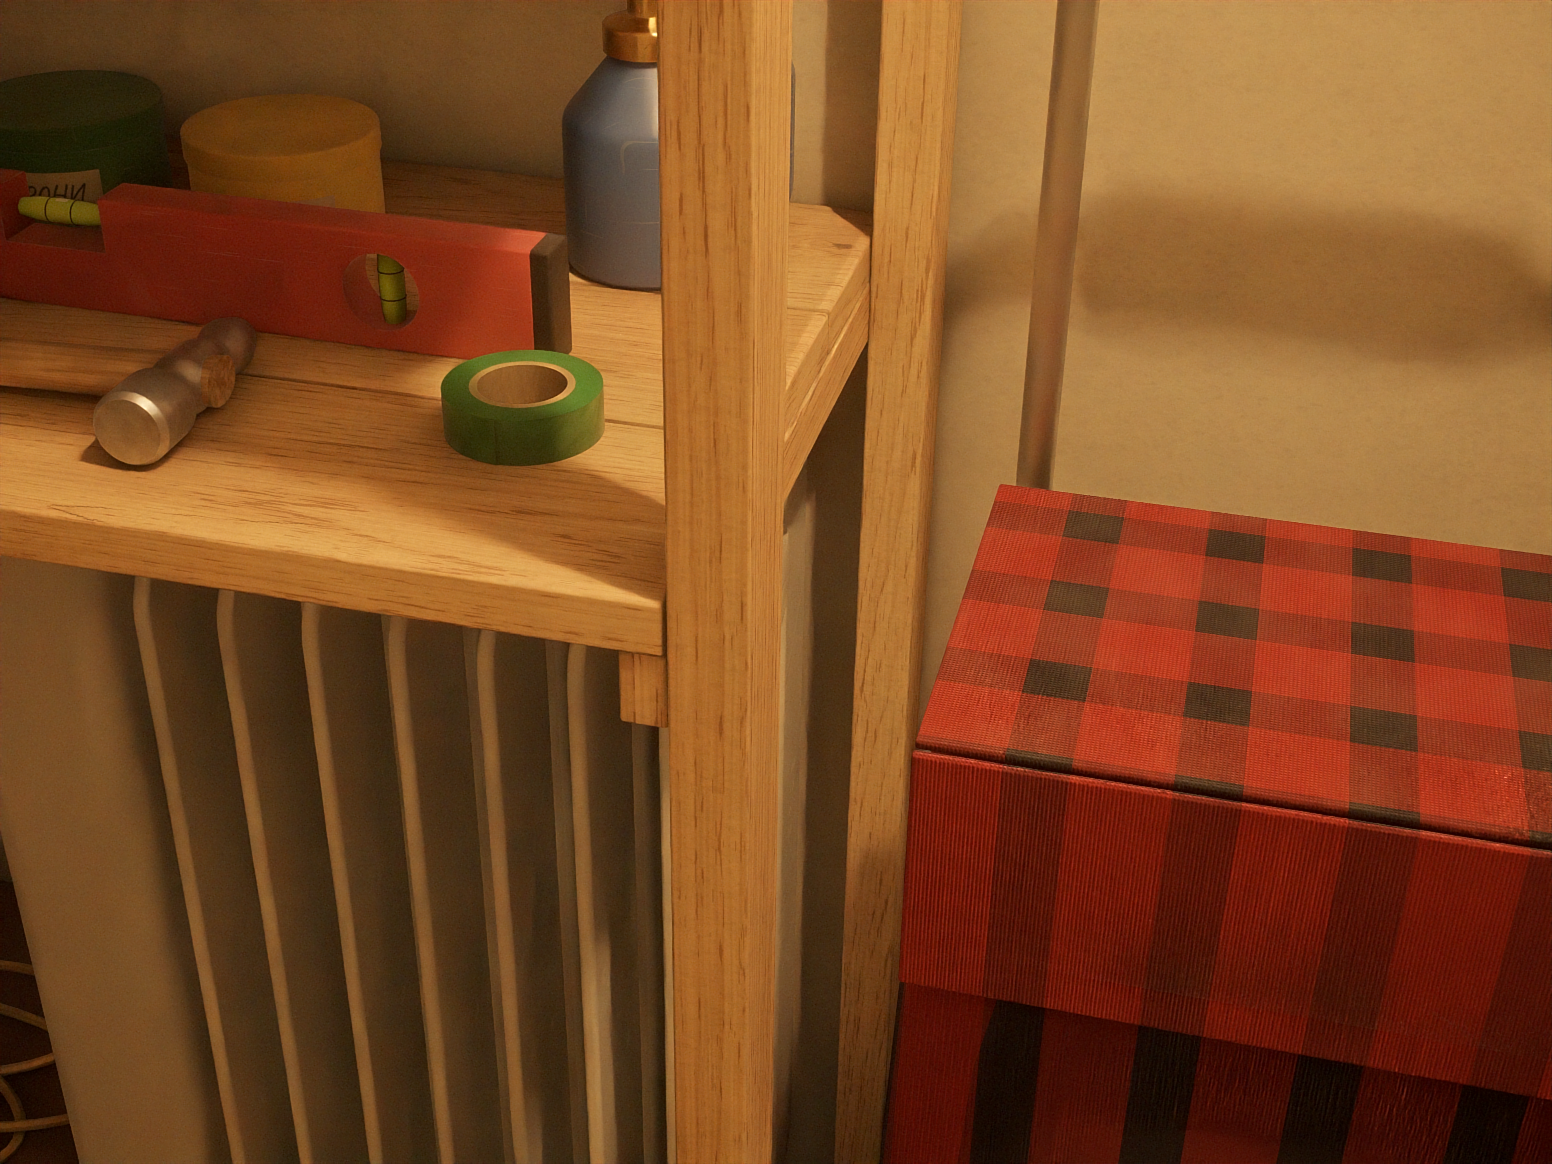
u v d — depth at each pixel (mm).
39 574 885
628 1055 1003
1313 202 932
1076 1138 808
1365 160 917
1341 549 847
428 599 694
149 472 744
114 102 953
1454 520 995
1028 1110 810
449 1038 979
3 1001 1257
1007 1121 817
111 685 918
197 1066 1052
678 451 637
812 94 965
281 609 914
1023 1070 801
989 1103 816
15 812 966
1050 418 893
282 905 960
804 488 1033
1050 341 872
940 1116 837
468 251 803
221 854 978
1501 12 870
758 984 767
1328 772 714
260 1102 1063
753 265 599
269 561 703
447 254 807
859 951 1174
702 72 572
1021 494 884
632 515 722
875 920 1159
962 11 928
